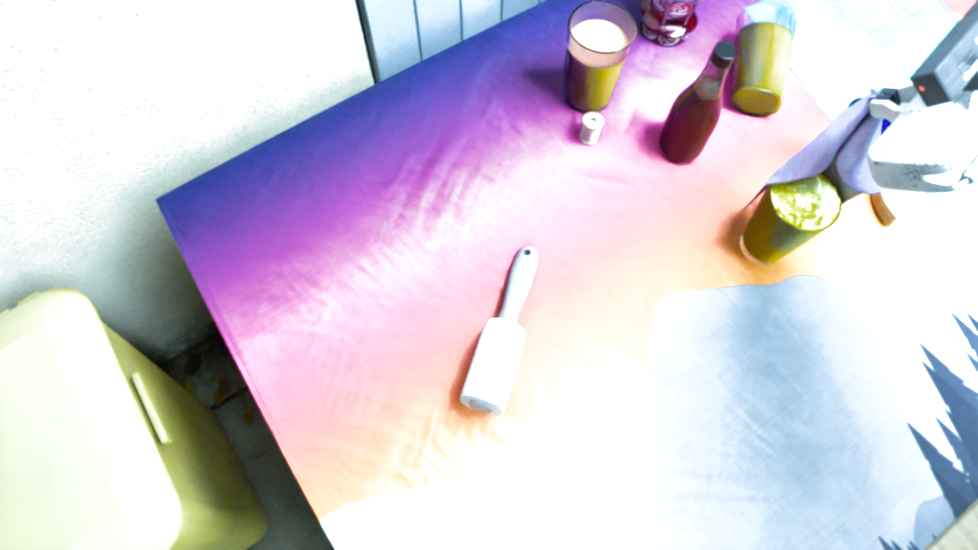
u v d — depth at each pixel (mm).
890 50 1042
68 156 904
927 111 568
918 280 895
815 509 783
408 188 930
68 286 1126
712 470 799
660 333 861
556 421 818
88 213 1017
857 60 1032
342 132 962
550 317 866
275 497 1448
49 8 717
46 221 976
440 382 832
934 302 884
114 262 1150
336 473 790
